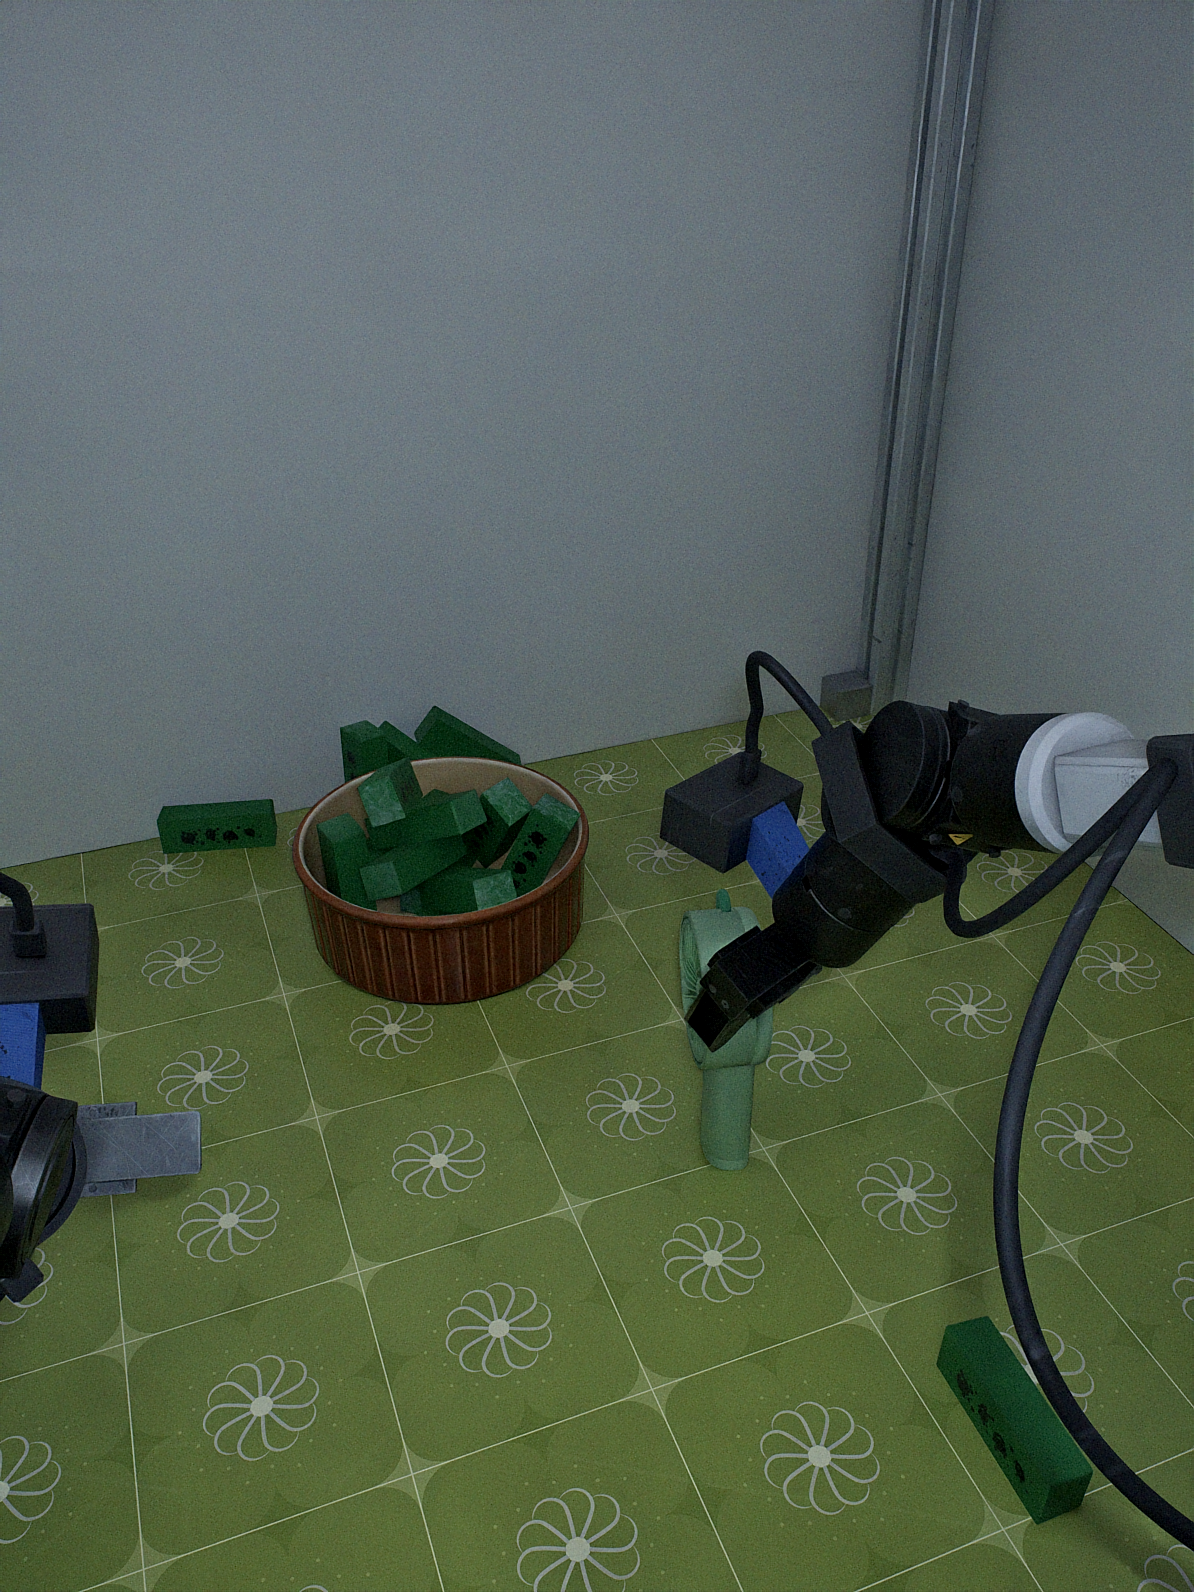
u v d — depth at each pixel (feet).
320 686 3.868
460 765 3.737
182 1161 1.866
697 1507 2.246
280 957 3.463
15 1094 1.376
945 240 3.740
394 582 3.786
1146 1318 2.546
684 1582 2.144
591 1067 3.120
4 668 3.517
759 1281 2.622
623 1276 2.633
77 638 3.545
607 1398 2.414
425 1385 2.438
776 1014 3.268
